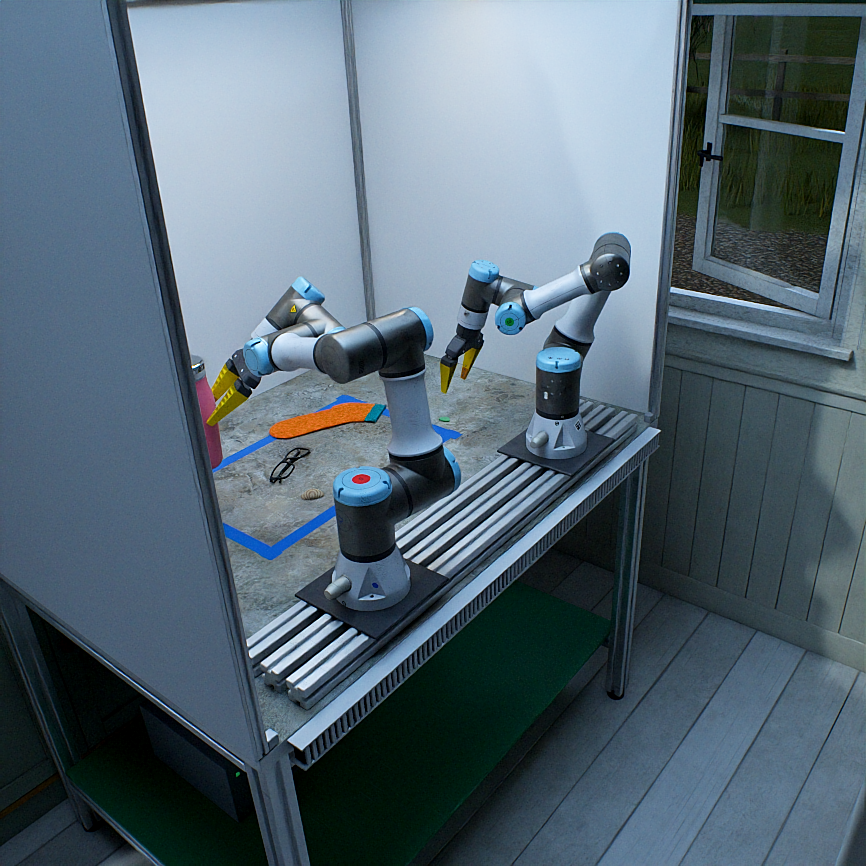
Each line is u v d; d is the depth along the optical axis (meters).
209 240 1.926
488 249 2.083
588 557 2.919
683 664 2.471
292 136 2.035
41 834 2.035
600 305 1.718
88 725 2.109
